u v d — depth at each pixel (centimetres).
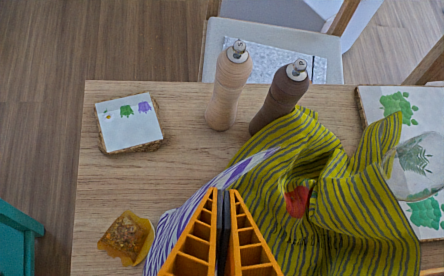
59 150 131.3
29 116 134.6
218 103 53.1
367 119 63.1
